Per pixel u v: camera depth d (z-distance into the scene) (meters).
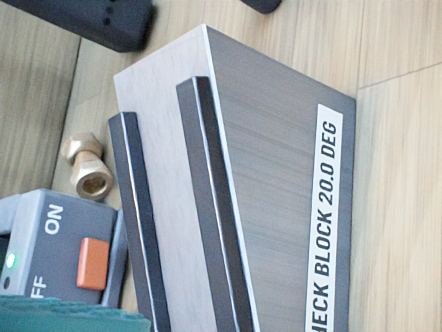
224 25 0.373
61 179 0.501
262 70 0.240
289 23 0.324
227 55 0.231
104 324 0.106
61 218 0.364
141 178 0.259
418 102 0.247
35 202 0.359
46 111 0.518
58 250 0.360
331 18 0.300
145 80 0.256
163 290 0.256
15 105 0.503
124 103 0.269
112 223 0.383
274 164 0.235
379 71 0.267
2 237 0.401
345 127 0.264
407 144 0.245
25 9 0.410
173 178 0.247
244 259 0.219
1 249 0.376
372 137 0.260
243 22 0.358
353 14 0.289
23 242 0.356
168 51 0.243
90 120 0.488
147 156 0.259
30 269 0.349
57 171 0.512
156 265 0.256
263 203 0.228
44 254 0.355
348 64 0.282
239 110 0.229
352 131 0.266
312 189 0.245
